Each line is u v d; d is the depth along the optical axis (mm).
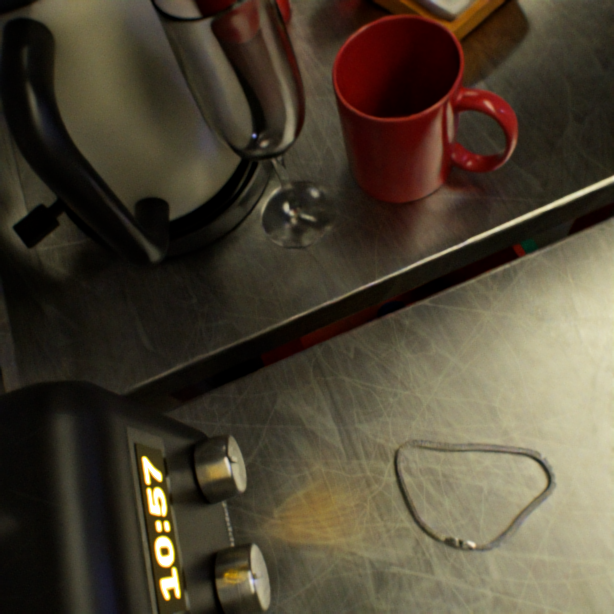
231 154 438
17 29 291
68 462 182
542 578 281
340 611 292
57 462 182
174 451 244
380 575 294
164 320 455
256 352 462
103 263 483
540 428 303
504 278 333
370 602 291
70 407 191
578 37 471
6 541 174
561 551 283
